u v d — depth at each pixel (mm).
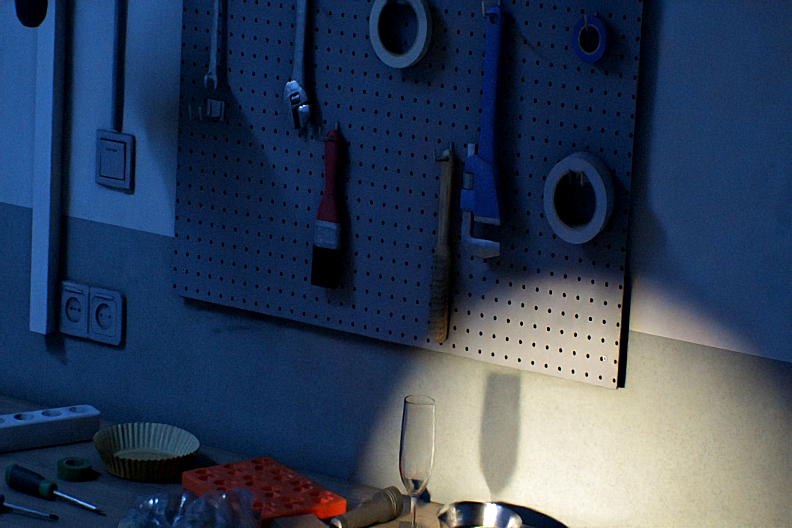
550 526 3565
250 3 3673
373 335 3642
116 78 3819
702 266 3398
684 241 3406
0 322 4011
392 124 3581
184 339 3837
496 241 3484
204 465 3727
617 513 3510
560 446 3540
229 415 3814
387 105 3581
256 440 3795
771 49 3309
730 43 3336
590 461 3520
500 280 3528
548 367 3508
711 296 3397
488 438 3596
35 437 3726
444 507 3483
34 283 3916
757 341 3372
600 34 3372
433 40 3531
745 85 3334
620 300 3439
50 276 3910
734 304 3382
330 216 3623
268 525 3433
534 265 3498
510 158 3495
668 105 3392
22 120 3937
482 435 3601
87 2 3846
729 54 3339
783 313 3349
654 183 3417
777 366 3363
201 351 3824
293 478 3622
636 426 3478
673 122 3392
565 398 3527
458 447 3623
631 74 3388
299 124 3658
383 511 3501
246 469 3646
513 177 3496
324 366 3718
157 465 3600
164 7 3777
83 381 3943
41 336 3973
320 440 3738
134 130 3833
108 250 3887
